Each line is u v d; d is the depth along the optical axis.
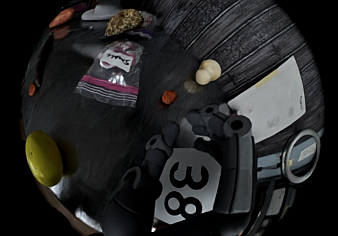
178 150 0.134
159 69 0.221
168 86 0.214
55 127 0.068
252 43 0.199
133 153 0.128
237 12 0.144
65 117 0.084
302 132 0.126
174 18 0.283
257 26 0.137
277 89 0.206
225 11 0.169
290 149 0.179
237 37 0.222
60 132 0.073
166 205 0.093
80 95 0.109
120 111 0.141
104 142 0.112
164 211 0.087
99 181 0.084
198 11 0.219
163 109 0.185
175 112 0.197
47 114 0.059
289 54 0.100
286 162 0.170
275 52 0.151
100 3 0.110
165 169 0.129
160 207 0.094
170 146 0.084
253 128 0.342
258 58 0.220
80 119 0.100
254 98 0.283
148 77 0.194
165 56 0.256
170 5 0.237
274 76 0.193
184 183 0.102
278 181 0.403
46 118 0.057
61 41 0.077
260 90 0.255
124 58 0.138
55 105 0.074
